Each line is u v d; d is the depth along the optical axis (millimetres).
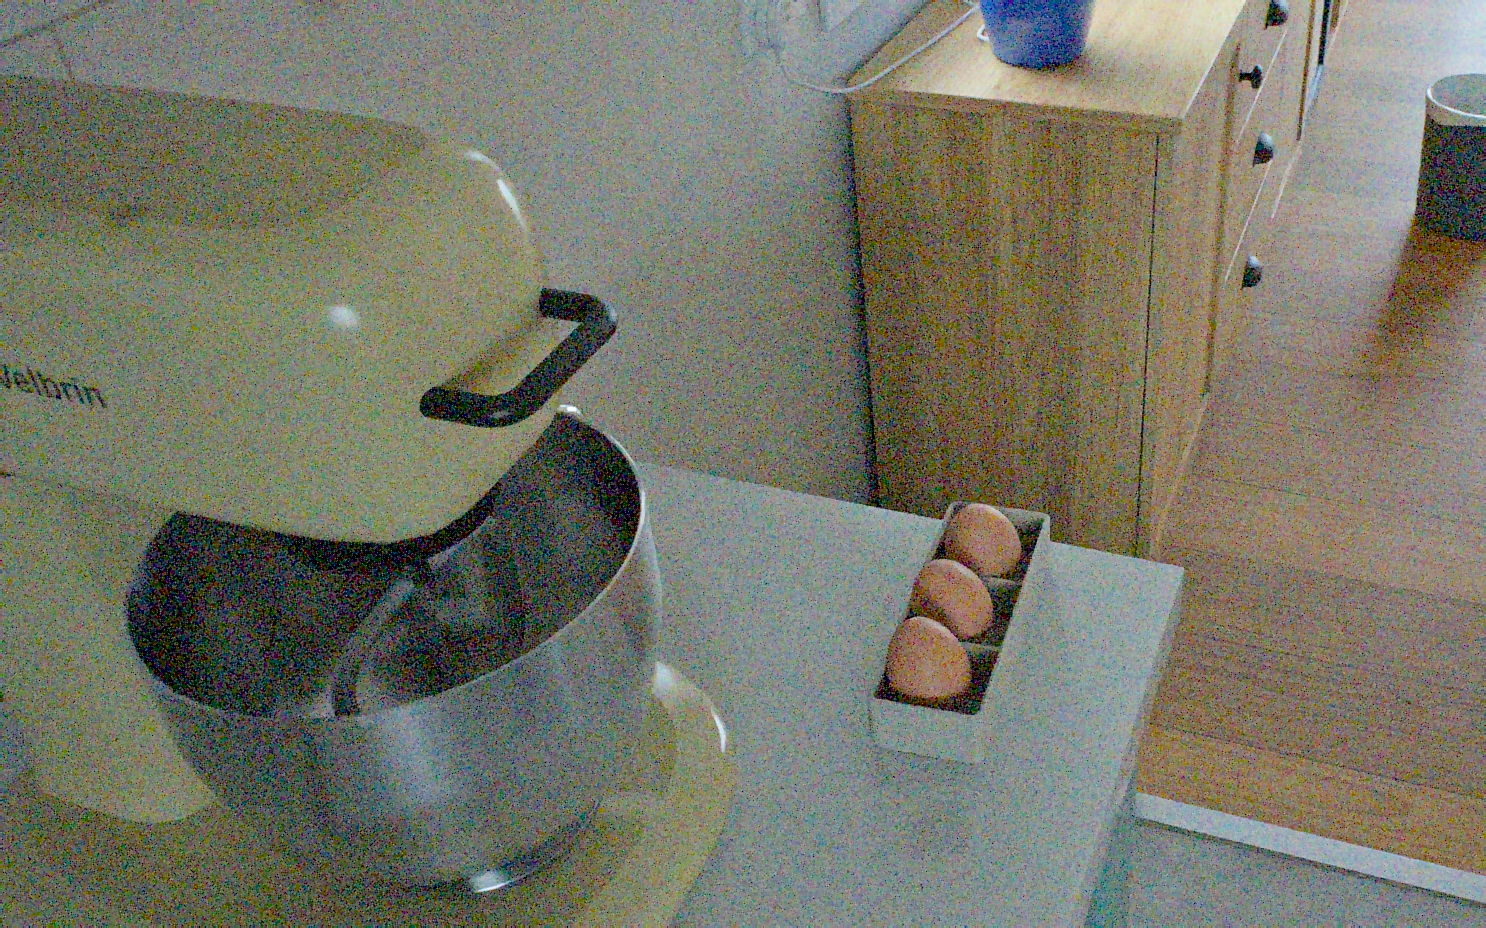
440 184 485
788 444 1832
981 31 1882
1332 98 3715
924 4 2040
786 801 705
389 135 507
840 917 649
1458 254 3016
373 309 451
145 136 514
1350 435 2501
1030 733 735
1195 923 1707
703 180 1505
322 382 457
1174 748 1931
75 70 789
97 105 541
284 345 451
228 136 512
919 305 1922
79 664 613
